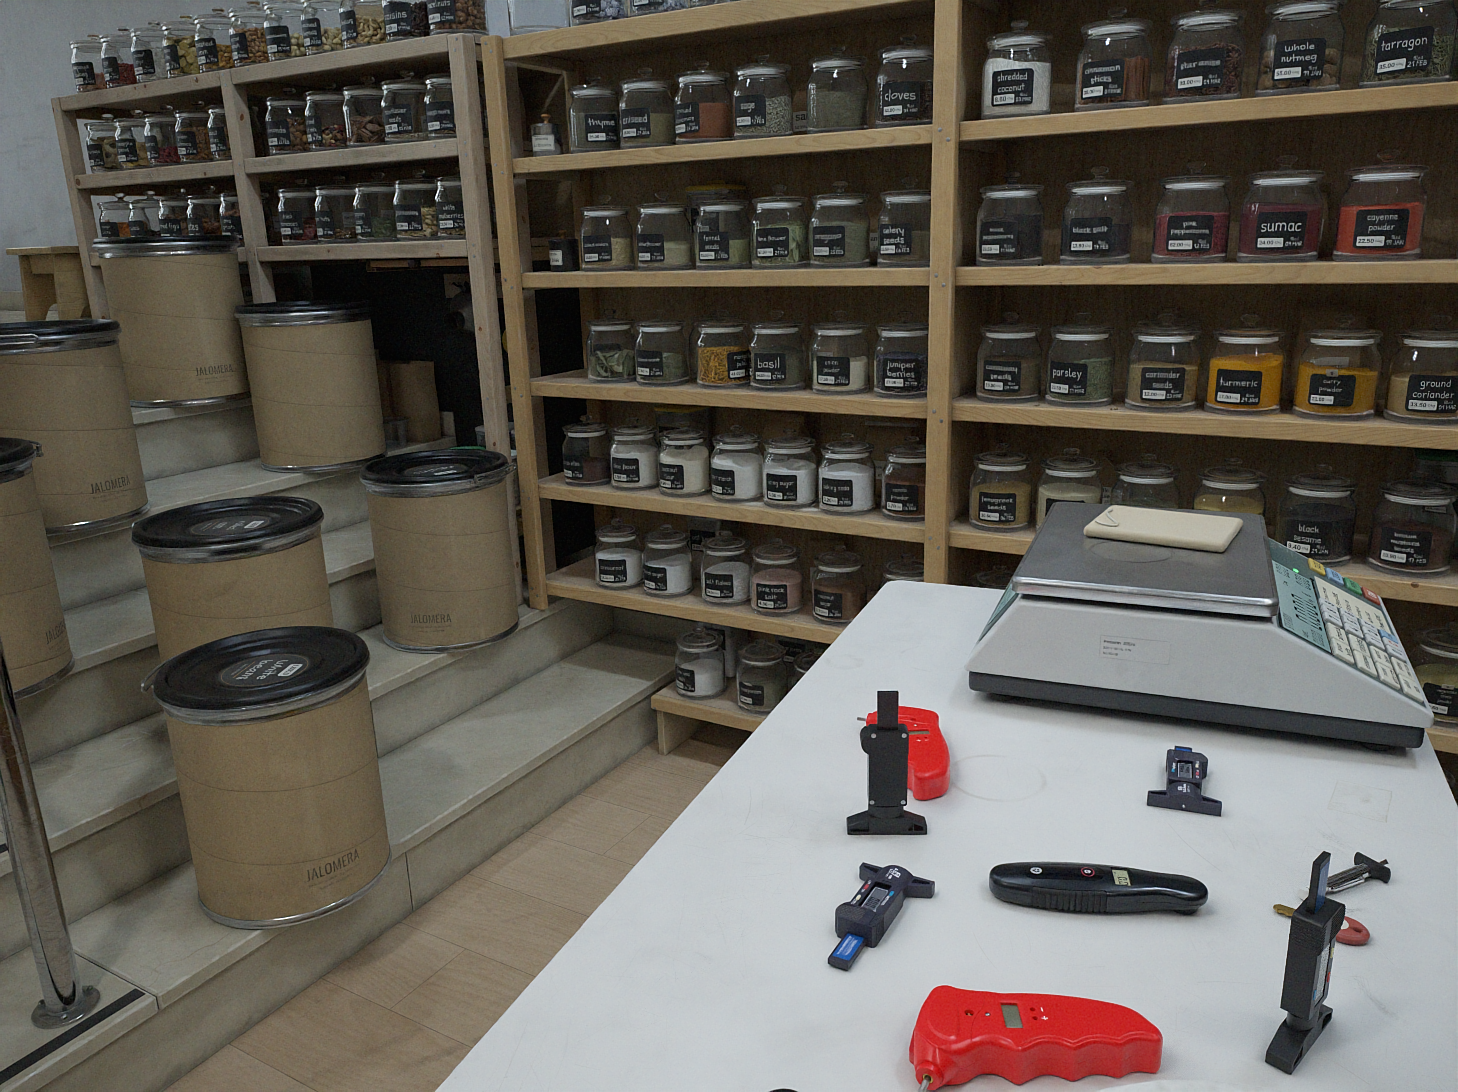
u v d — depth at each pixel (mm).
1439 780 898
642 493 2612
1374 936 707
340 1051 1797
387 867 1983
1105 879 740
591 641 3066
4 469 1831
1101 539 1136
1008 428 2394
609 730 2685
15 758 1523
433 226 2723
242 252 3022
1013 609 1027
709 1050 627
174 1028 1730
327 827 1830
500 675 2748
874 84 2351
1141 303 2190
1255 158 2025
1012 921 734
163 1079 1723
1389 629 1088
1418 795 876
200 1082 1740
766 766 959
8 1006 1661
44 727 2069
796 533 2739
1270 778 910
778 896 770
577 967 702
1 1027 1616
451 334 3192
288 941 1905
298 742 1768
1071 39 2132
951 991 633
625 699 2697
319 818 1817
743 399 2372
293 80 2964
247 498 2269
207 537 1967
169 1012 1719
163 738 2143
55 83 3863
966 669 1061
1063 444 2341
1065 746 978
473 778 2321
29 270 3600
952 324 2079
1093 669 1011
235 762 1743
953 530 2205
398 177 3014
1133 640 989
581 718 2594
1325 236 1940
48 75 3871
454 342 3194
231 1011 1819
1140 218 2151
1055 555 1087
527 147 2682
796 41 2415
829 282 2200
